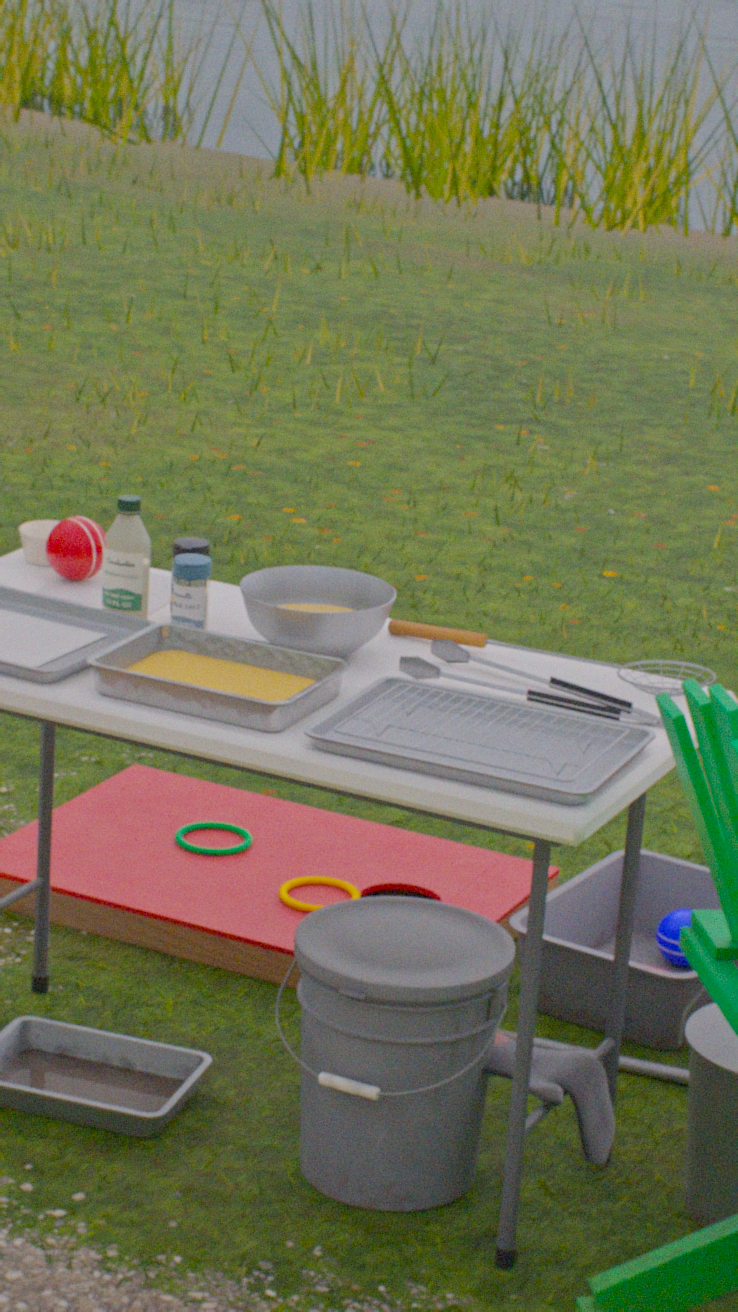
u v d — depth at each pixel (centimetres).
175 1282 398.7
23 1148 431.8
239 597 450.2
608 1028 432.6
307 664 411.4
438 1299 399.0
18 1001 479.0
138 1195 420.8
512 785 376.6
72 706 401.9
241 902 506.2
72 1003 479.6
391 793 382.6
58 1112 439.6
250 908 503.9
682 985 471.2
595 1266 410.2
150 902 503.6
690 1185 424.2
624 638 677.9
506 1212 405.2
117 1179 424.8
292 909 504.7
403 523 759.5
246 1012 480.7
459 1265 408.0
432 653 427.4
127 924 502.7
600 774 385.6
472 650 432.9
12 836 527.7
